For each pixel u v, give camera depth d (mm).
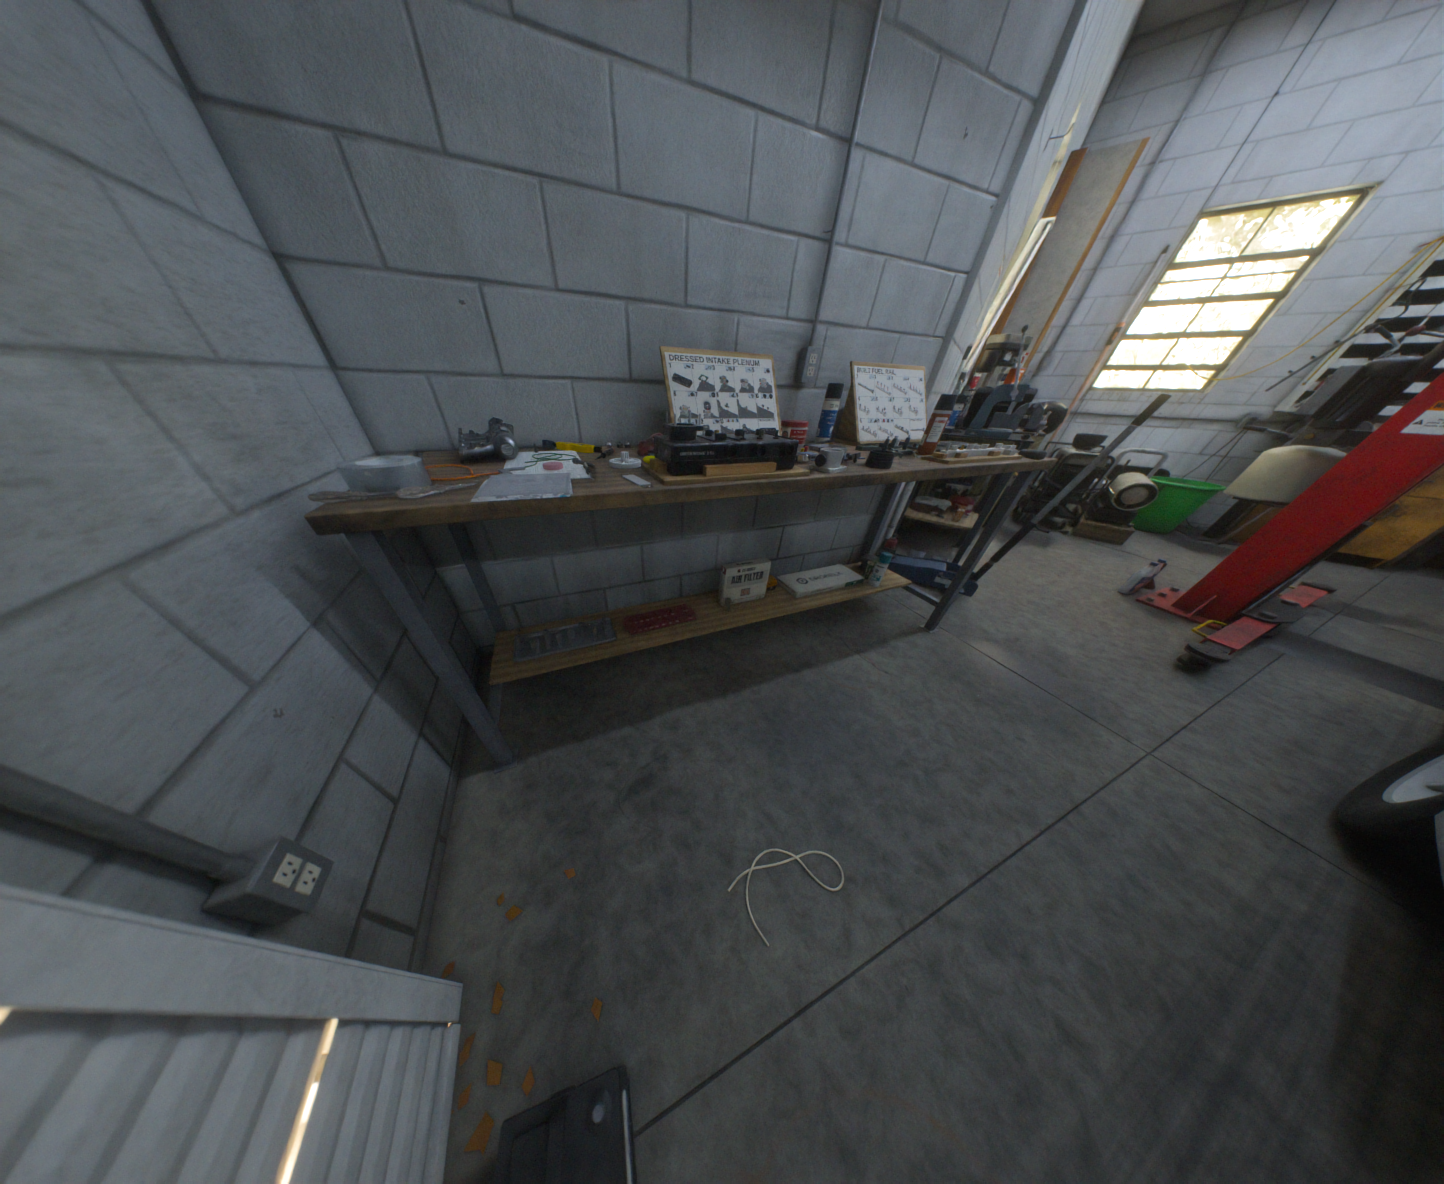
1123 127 2631
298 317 745
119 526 370
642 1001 665
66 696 308
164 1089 276
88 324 381
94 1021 248
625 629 1367
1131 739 1216
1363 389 1490
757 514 1601
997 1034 644
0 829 261
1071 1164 536
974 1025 652
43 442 328
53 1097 227
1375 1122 576
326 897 516
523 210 802
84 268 388
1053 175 2172
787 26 794
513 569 1302
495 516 605
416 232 762
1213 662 1453
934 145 1034
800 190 975
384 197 720
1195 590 1907
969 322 1639
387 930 621
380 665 767
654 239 918
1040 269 2622
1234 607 1804
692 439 748
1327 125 2219
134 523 384
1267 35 2209
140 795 341
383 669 775
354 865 580
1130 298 2943
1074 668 1530
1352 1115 581
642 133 804
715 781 1042
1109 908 809
